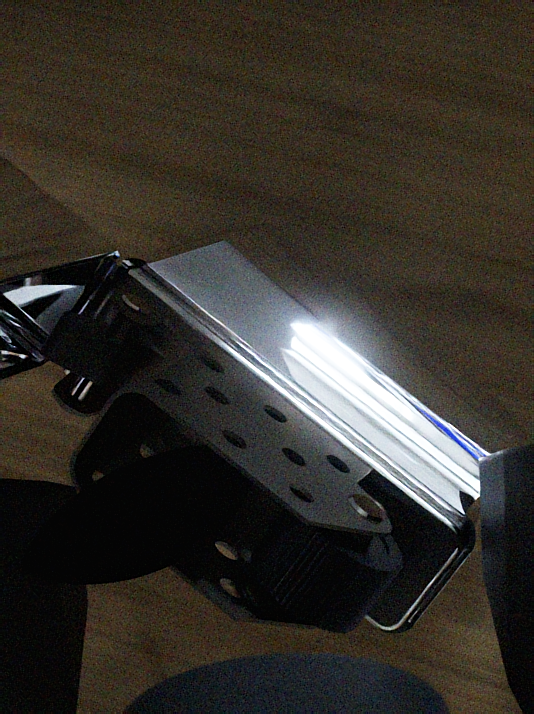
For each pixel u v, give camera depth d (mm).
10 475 194
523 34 168
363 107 174
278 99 177
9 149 188
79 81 184
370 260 177
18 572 116
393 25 172
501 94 170
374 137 175
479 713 181
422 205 174
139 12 180
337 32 174
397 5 172
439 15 170
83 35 183
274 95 177
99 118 184
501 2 168
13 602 115
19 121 187
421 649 182
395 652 183
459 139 172
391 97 173
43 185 187
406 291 176
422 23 171
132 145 183
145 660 192
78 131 185
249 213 180
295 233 179
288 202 179
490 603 138
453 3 170
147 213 184
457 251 174
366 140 175
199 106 180
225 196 181
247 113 178
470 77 170
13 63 186
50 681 123
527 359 173
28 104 186
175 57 180
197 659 190
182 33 179
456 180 173
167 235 183
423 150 173
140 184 183
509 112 170
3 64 186
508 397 174
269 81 177
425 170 173
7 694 112
